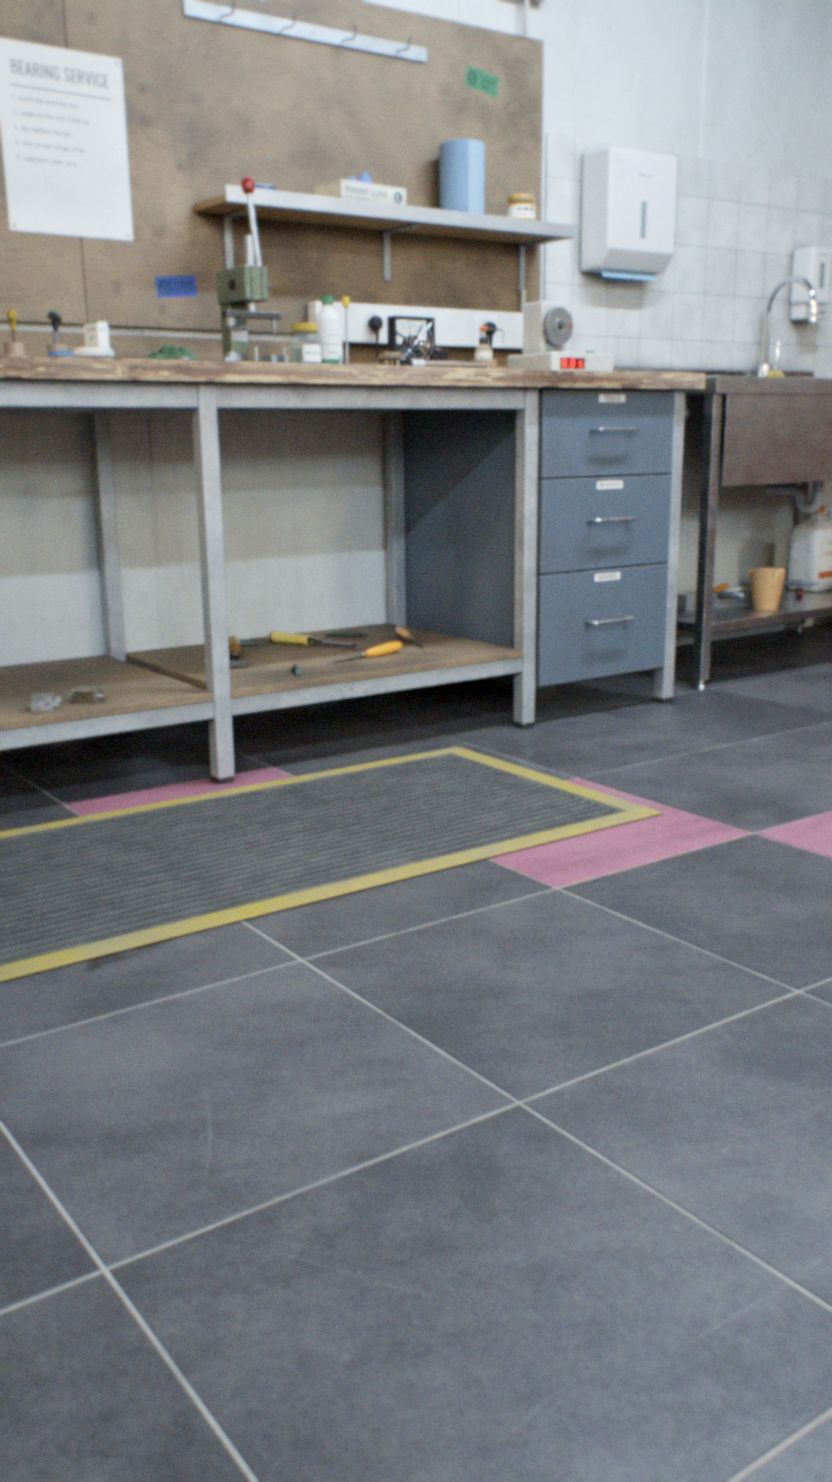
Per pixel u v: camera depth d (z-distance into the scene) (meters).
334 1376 1.026
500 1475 0.928
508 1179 1.292
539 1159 1.327
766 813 2.515
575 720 3.349
